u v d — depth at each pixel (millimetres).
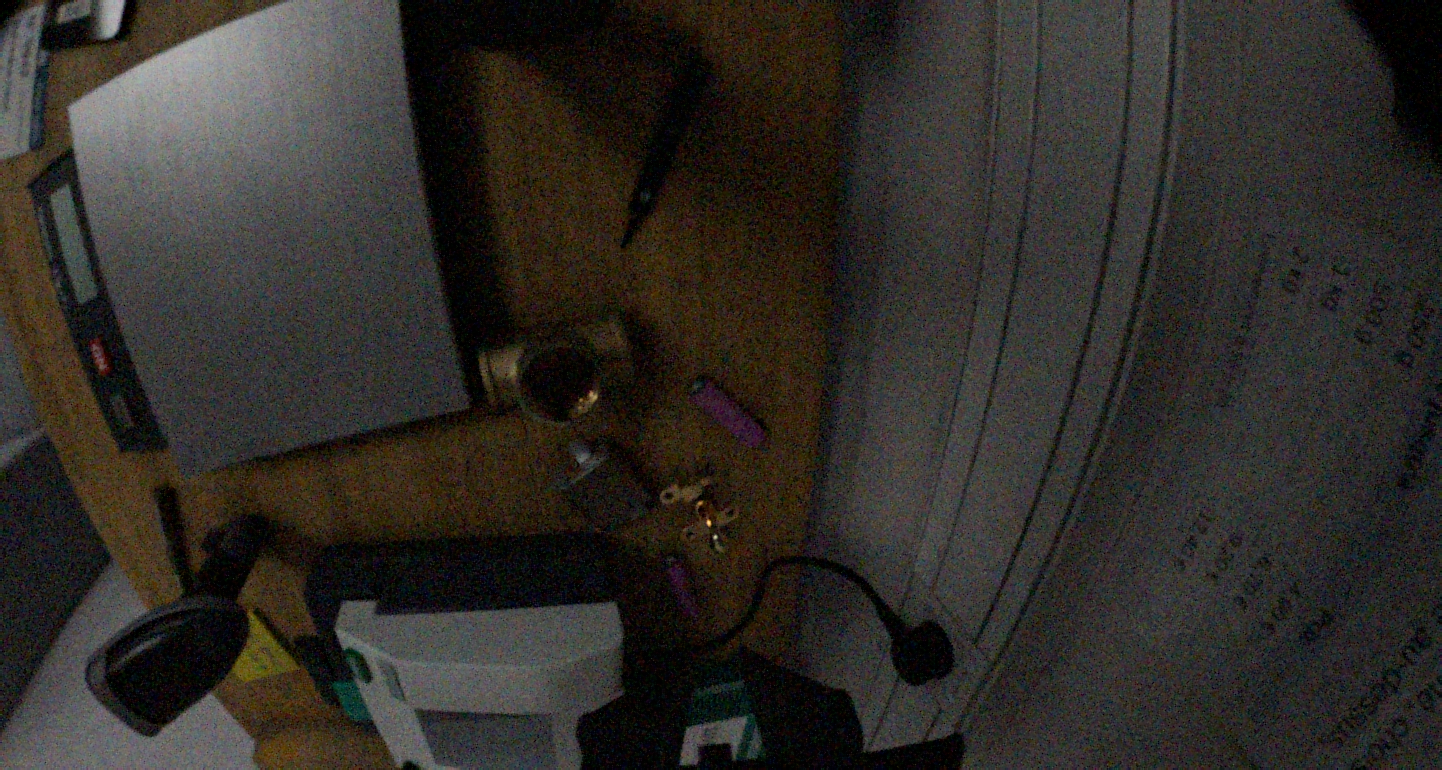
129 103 140
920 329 357
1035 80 159
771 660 578
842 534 534
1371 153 62
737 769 152
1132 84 119
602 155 277
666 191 298
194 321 217
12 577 632
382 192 220
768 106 280
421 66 200
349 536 366
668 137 275
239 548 292
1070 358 190
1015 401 227
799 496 458
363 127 199
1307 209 95
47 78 120
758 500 448
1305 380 115
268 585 367
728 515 443
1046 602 236
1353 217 79
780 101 280
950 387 339
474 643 303
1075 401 192
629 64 249
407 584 336
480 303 307
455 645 299
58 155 153
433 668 285
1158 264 140
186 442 249
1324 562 114
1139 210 138
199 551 332
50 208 155
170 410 236
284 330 239
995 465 249
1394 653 82
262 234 209
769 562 492
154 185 171
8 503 642
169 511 300
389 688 299
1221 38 91
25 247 169
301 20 156
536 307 318
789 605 533
